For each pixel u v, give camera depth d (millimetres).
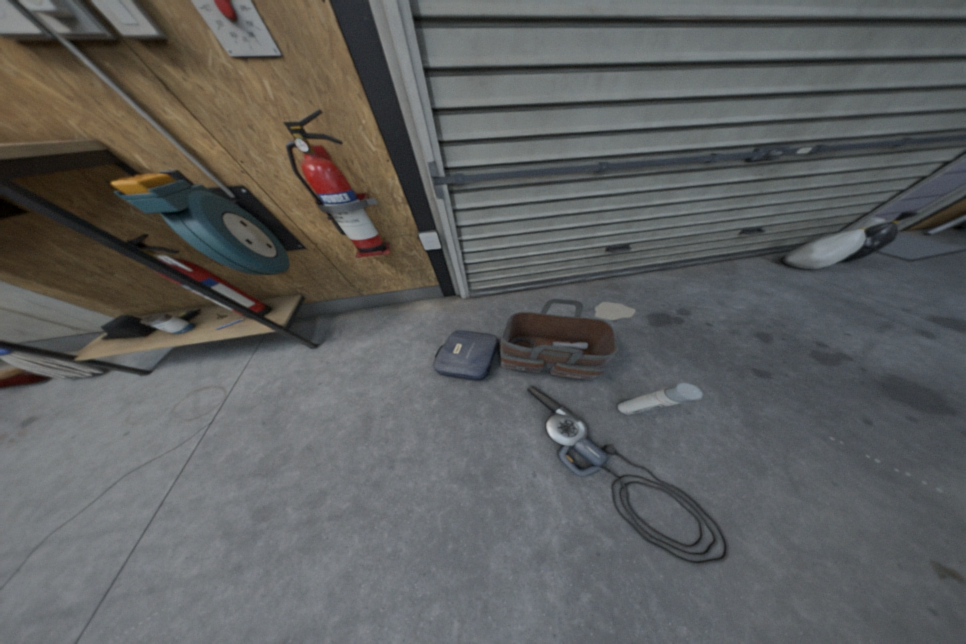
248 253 654
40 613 514
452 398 869
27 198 426
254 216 760
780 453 693
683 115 734
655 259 1415
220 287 825
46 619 507
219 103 535
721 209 1138
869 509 591
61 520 637
